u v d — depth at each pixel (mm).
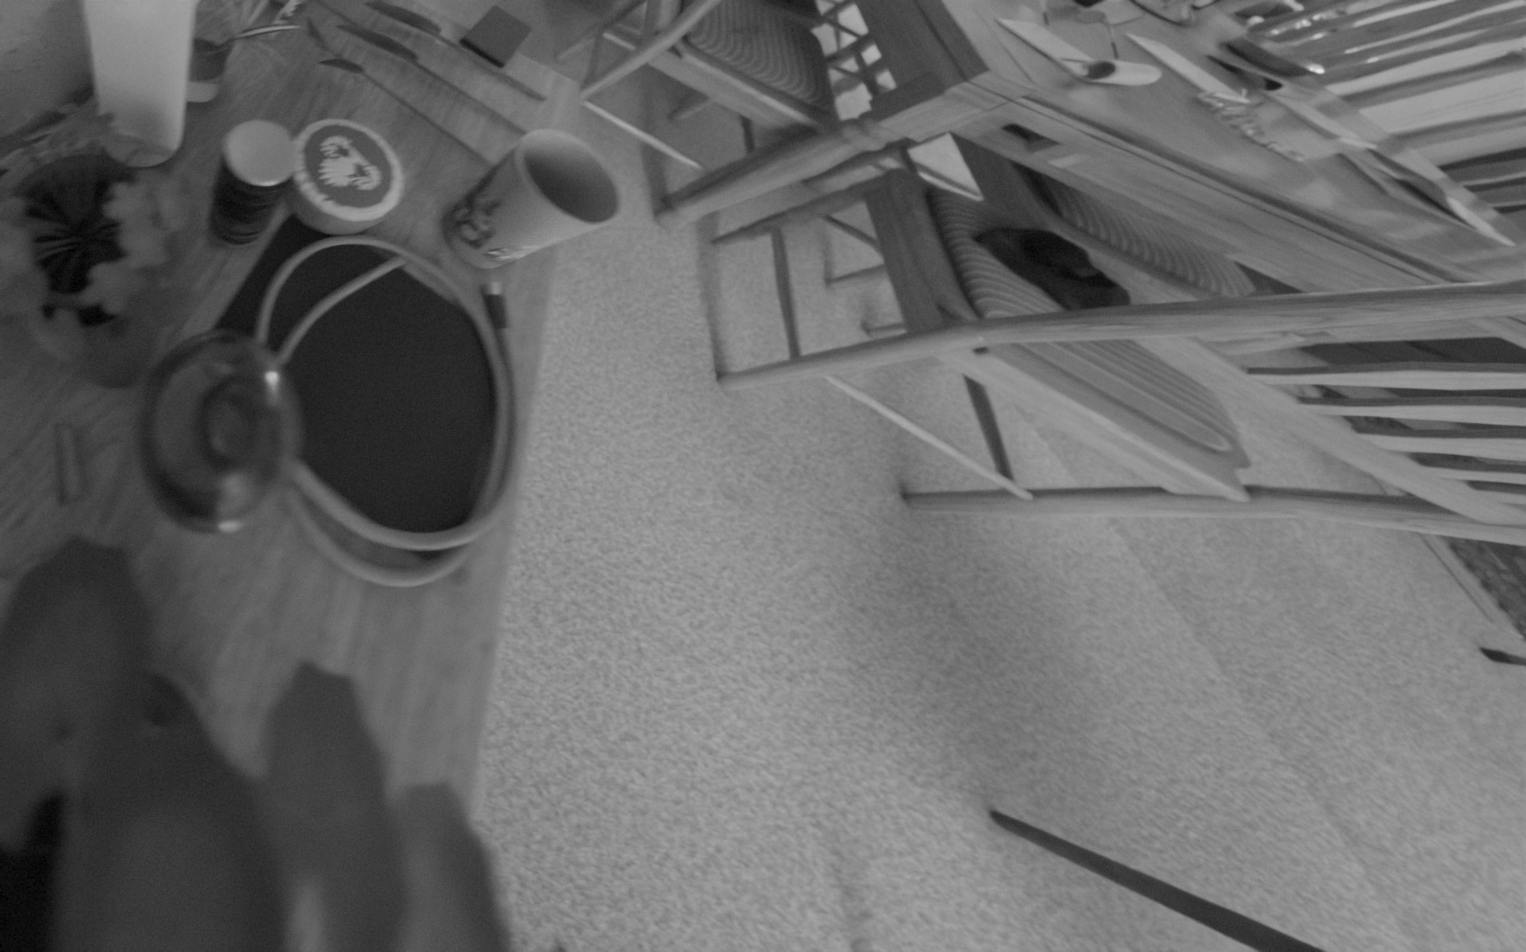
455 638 279
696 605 897
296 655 263
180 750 135
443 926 151
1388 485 1327
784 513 1018
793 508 1027
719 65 1195
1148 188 811
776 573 950
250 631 266
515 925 652
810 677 864
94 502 286
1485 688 1058
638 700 806
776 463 1077
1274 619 1066
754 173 1192
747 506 1014
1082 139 792
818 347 1274
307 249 396
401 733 253
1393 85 1021
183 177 324
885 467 1115
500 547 308
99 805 127
